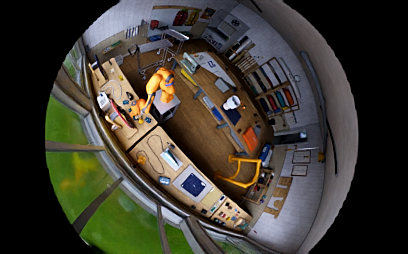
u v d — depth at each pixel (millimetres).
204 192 1411
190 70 1834
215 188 1526
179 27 1843
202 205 1384
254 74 3173
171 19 1299
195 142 2416
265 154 3231
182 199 1260
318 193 855
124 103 1037
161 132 1261
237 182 1829
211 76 2135
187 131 2356
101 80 804
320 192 804
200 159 2422
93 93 715
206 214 1389
